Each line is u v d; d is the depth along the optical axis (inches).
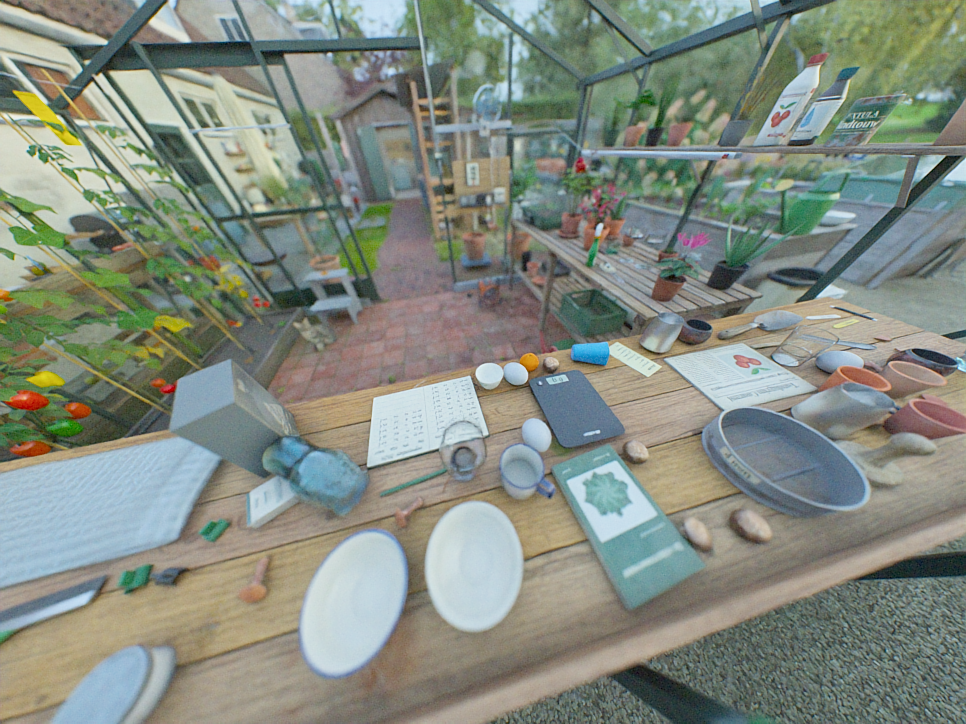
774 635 33.70
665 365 27.63
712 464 19.29
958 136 24.07
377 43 63.47
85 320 46.50
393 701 11.91
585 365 28.42
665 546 15.15
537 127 434.26
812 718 28.85
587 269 55.83
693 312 42.97
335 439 23.08
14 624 14.48
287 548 16.86
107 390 65.06
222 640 13.79
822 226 76.56
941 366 22.48
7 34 111.39
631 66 57.13
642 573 14.29
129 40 55.93
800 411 20.95
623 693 31.08
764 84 347.48
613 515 16.55
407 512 17.49
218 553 16.89
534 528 16.85
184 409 15.91
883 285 99.47
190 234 69.44
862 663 31.50
